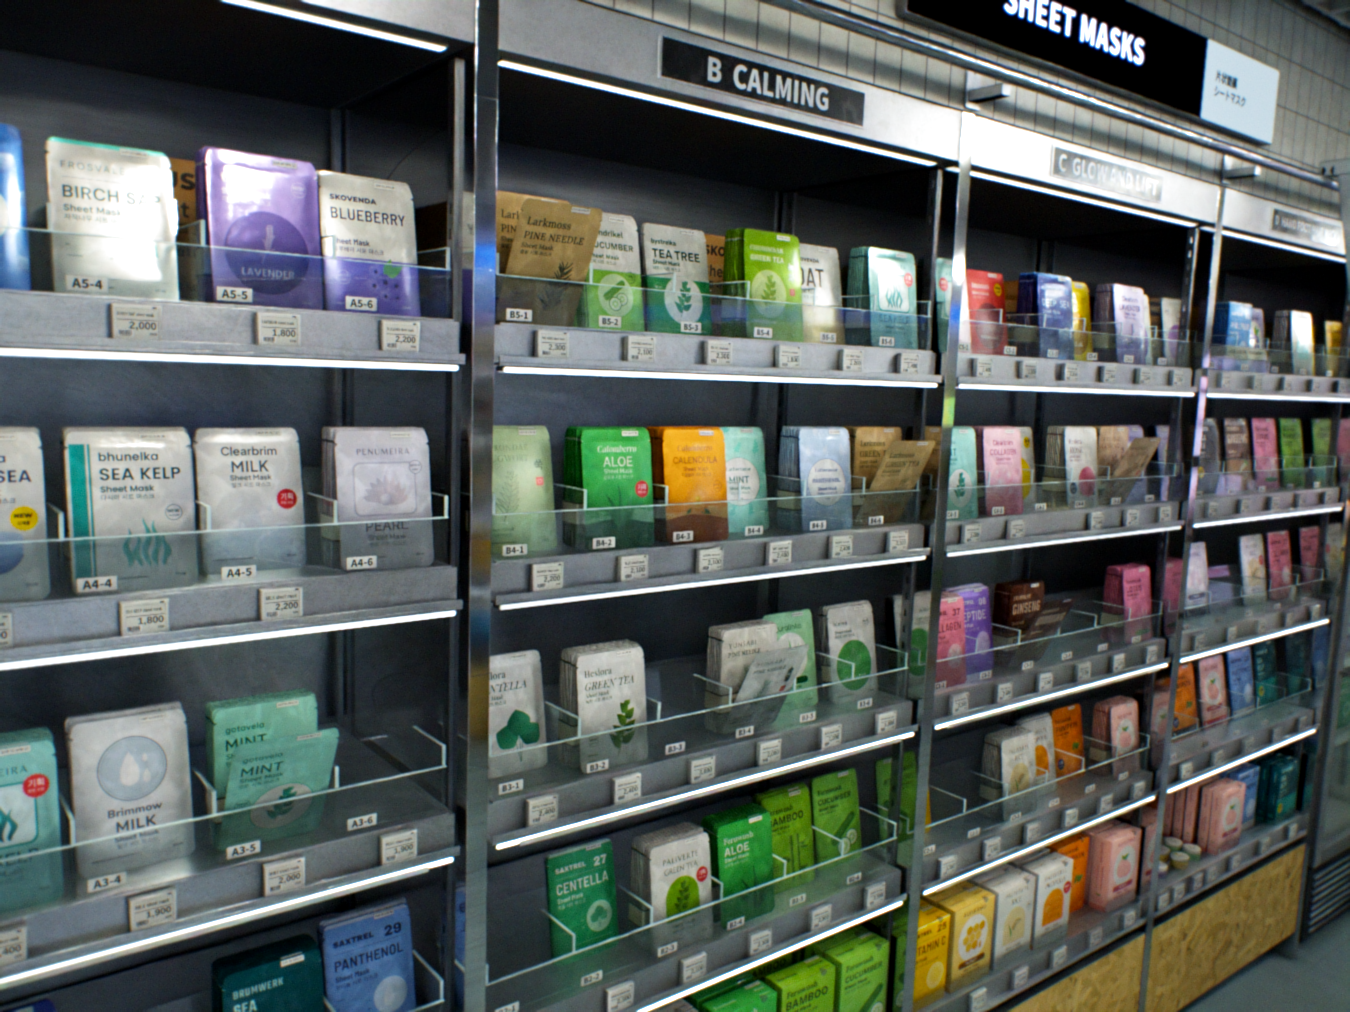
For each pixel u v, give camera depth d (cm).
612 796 150.6
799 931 179.7
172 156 144.7
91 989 149.5
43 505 106.6
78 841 115.1
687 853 166.6
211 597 114.3
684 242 160.1
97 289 104.9
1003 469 203.9
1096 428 227.3
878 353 174.2
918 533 186.1
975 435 202.3
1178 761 257.2
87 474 108.6
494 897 179.6
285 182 117.6
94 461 109.0
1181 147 220.4
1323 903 326.3
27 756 109.2
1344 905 335.7
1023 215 230.3
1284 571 302.2
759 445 174.4
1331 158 264.1
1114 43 197.3
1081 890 248.5
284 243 117.5
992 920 218.1
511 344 132.7
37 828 109.6
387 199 129.6
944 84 173.4
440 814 134.7
